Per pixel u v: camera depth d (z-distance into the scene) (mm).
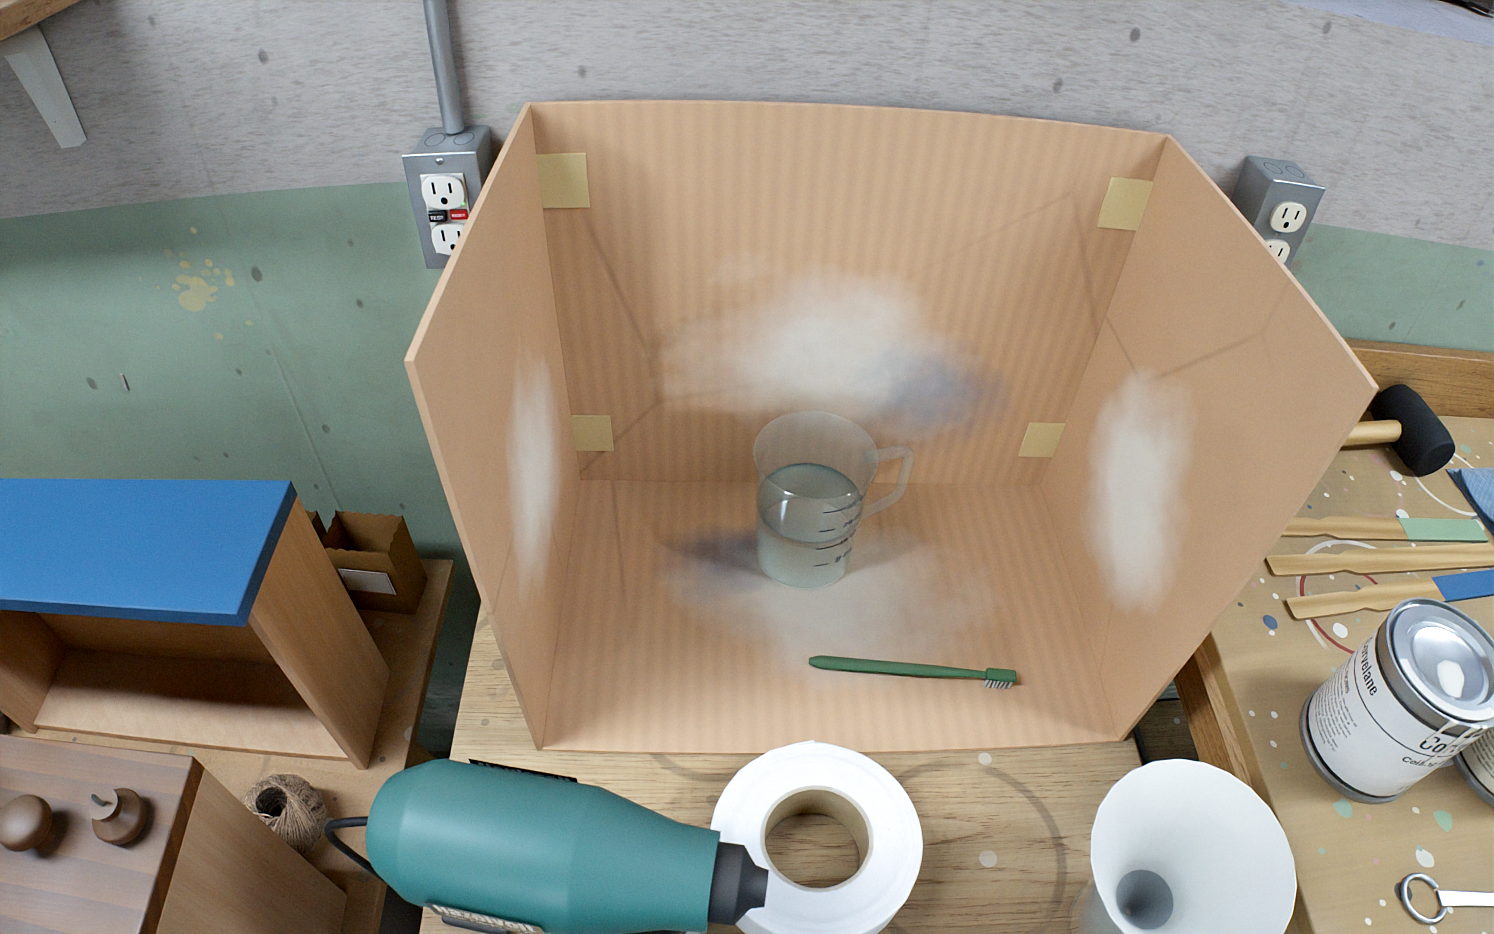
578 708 715
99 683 854
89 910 422
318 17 568
